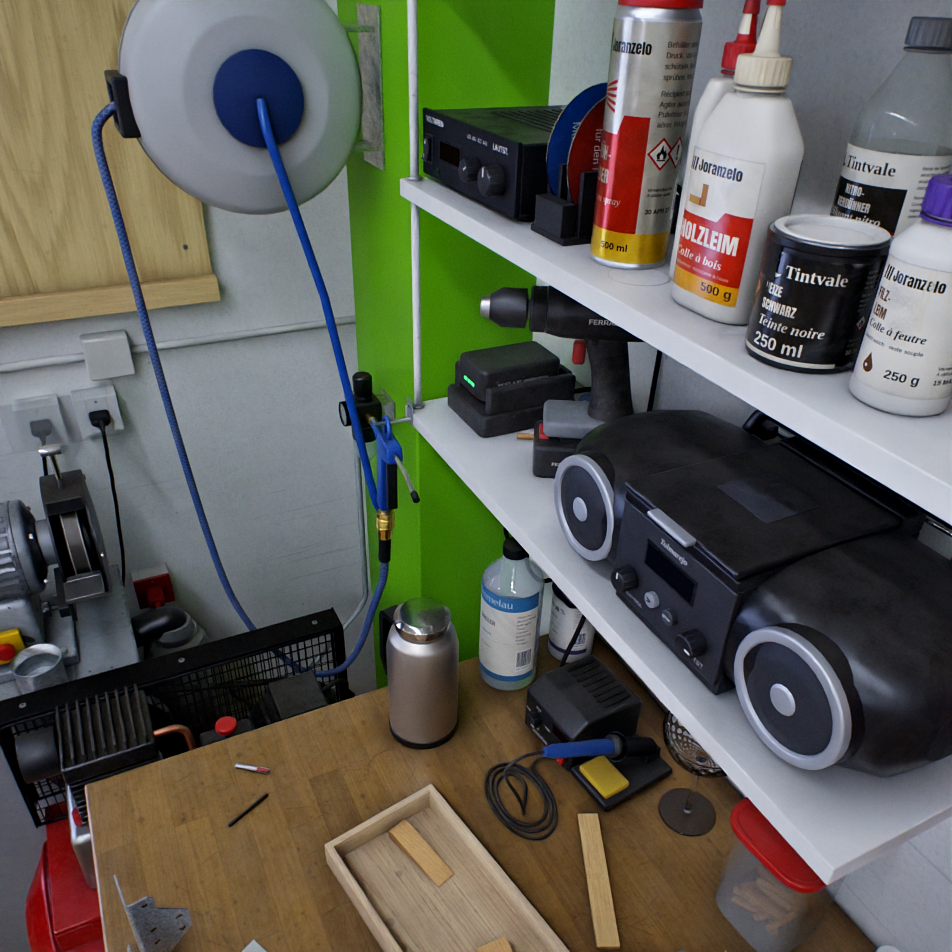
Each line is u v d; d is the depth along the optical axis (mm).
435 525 1417
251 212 1106
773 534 638
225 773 1081
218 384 1686
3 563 1325
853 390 491
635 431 786
